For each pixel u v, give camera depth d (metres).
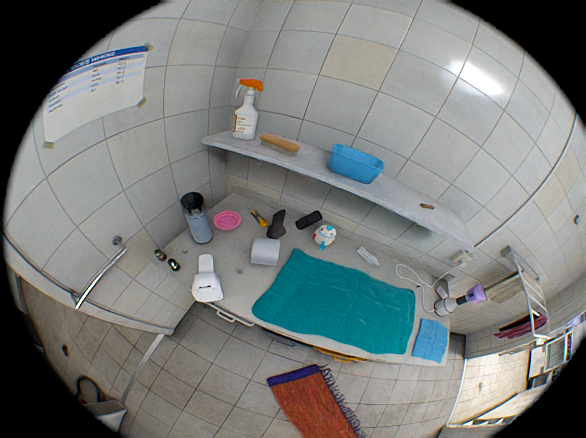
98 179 0.251
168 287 0.795
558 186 0.209
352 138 0.543
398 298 0.702
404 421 0.620
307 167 0.463
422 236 0.732
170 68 0.216
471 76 0.197
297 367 1.027
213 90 0.426
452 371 1.049
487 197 0.468
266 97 0.504
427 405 0.742
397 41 0.211
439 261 0.796
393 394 0.893
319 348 0.979
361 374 1.046
